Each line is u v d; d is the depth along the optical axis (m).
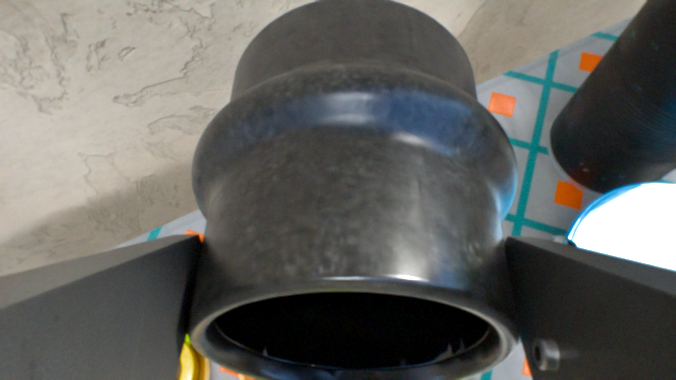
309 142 0.104
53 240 0.555
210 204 0.122
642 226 0.325
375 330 0.152
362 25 0.125
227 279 0.094
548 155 0.435
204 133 0.121
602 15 0.695
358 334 0.152
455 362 0.131
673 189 0.334
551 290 0.093
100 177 0.492
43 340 0.060
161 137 0.480
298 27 0.130
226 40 0.406
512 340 0.104
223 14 0.380
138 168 0.508
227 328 0.127
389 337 0.149
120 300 0.080
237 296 0.091
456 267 0.091
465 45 0.593
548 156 0.434
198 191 0.132
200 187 0.129
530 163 0.432
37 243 0.545
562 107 0.453
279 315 0.149
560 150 0.415
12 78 0.344
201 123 0.490
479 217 0.103
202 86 0.442
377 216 0.092
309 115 0.105
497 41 0.621
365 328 0.153
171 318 0.103
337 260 0.086
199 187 0.130
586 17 0.677
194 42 0.392
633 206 0.330
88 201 0.519
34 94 0.365
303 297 0.157
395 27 0.126
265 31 0.139
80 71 0.366
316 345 0.149
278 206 0.097
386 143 0.102
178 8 0.356
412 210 0.094
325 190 0.096
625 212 0.329
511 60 0.689
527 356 0.106
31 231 0.520
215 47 0.407
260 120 0.109
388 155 0.101
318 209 0.093
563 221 0.411
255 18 0.399
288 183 0.099
